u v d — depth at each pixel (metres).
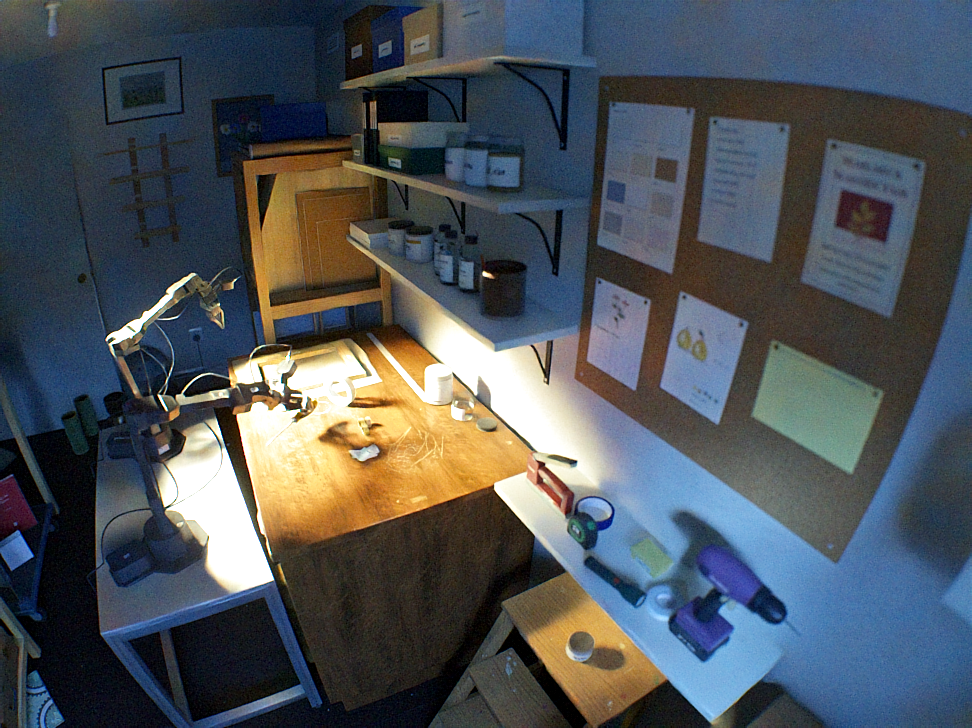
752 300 0.753
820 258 0.629
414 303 2.123
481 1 0.896
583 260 1.134
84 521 2.148
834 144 0.565
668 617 0.865
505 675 1.244
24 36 1.540
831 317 0.632
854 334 0.603
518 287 1.179
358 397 1.697
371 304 2.693
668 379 0.952
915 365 0.524
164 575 1.140
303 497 1.245
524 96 1.186
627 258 0.992
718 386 0.845
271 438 1.470
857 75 0.512
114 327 2.958
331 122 2.795
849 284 0.595
